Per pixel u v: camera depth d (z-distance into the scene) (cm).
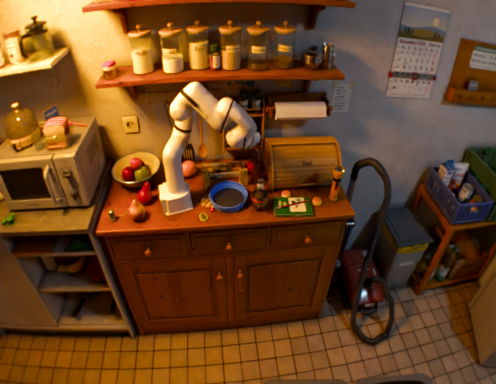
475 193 185.6
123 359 171.9
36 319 163.9
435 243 227.6
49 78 134.6
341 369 173.7
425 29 145.9
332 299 210.5
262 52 128.9
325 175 155.0
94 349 174.3
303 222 143.0
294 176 152.8
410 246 188.0
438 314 199.7
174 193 137.8
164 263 149.6
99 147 149.2
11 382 149.5
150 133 160.0
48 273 162.0
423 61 156.1
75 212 132.3
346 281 201.3
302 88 157.9
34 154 119.1
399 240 189.1
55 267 162.7
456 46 153.2
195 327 186.9
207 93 113.6
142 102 150.0
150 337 184.3
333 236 154.3
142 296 163.2
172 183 134.8
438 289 215.5
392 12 140.2
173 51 123.8
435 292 213.6
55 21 121.0
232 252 151.1
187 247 145.6
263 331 192.0
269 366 175.1
